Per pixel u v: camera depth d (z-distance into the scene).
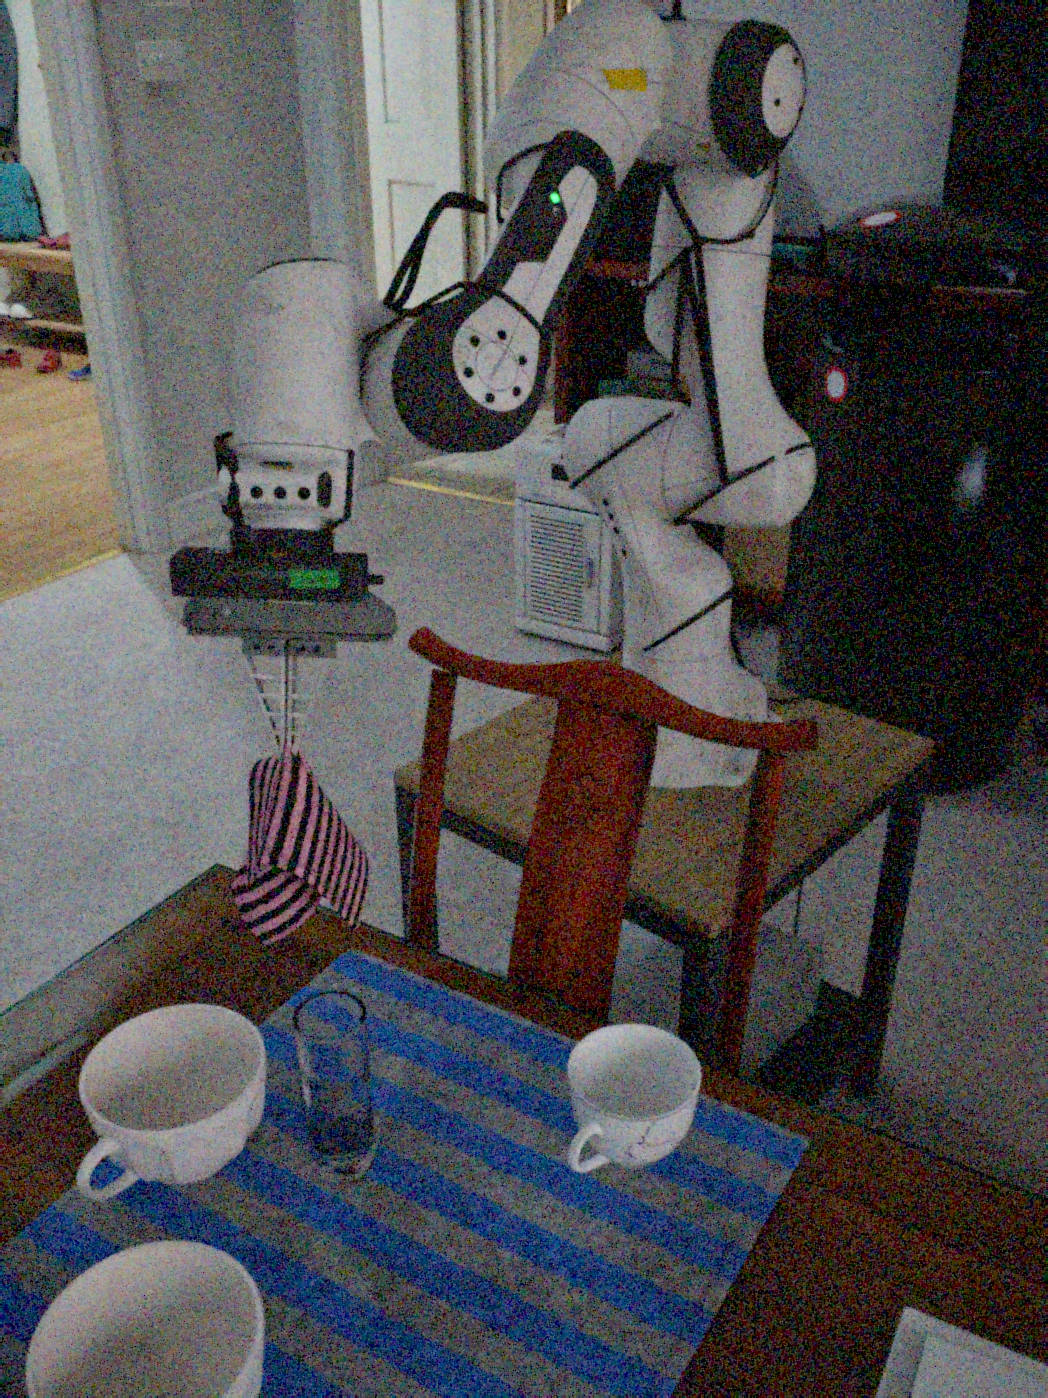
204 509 3.571
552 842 1.111
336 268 0.852
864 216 2.020
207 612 0.877
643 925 1.185
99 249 3.096
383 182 4.627
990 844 2.177
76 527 3.647
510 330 0.823
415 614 3.074
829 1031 1.553
